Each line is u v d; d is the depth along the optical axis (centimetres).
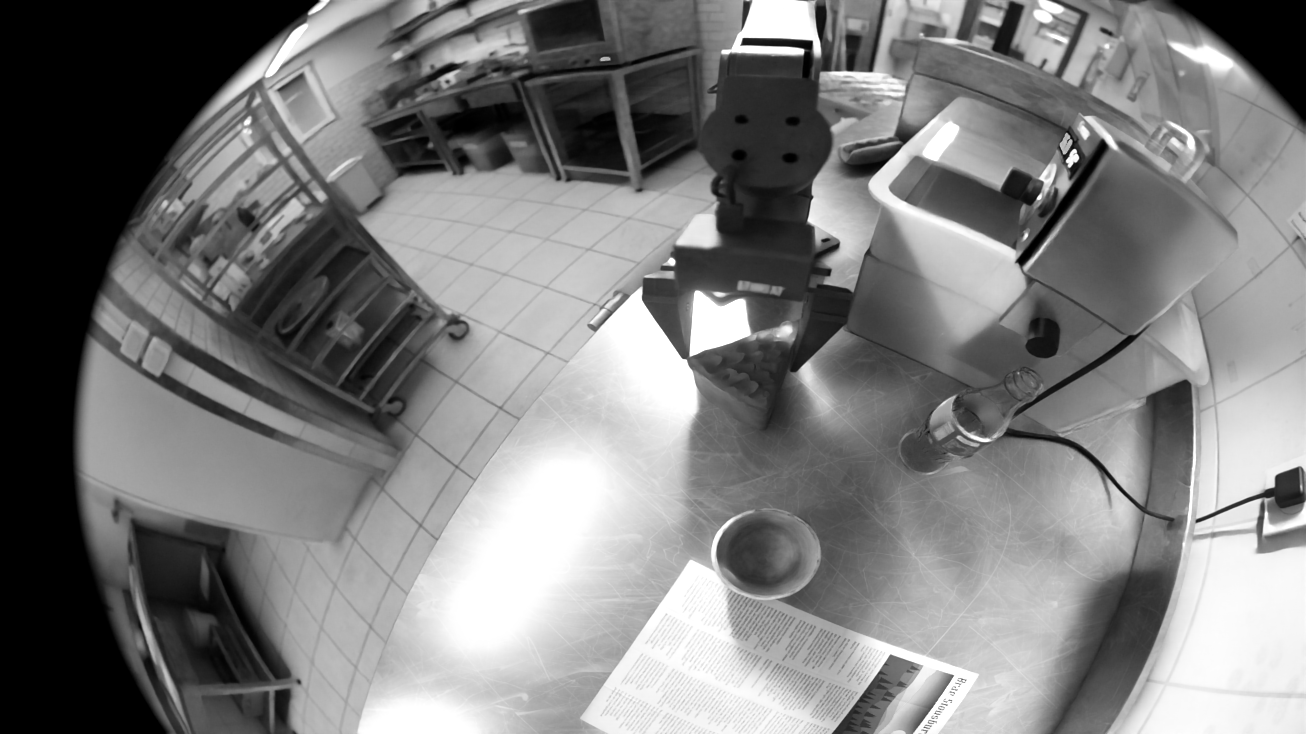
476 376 140.3
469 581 32.0
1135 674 21.7
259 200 101.2
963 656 30.2
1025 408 30.4
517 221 175.5
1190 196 8.0
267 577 102.5
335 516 110.2
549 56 94.3
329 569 109.3
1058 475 36.3
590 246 164.7
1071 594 31.8
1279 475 14.7
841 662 30.3
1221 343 29.6
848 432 37.7
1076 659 29.1
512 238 169.9
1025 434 37.2
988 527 34.5
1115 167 9.7
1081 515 34.7
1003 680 29.0
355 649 98.1
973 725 27.3
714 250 17.4
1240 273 24.1
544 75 109.6
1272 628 10.0
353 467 106.4
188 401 33.1
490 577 32.3
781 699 29.1
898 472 36.4
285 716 70.9
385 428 132.3
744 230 18.5
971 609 31.8
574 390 39.0
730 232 18.2
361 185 178.9
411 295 110.5
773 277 18.6
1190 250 10.4
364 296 117.1
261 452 69.2
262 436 68.4
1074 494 35.5
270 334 76.1
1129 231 12.4
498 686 28.4
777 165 14.9
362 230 73.6
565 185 187.2
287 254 69.1
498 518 34.3
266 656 84.4
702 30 106.1
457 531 33.7
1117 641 27.3
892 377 39.8
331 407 103.7
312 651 93.3
